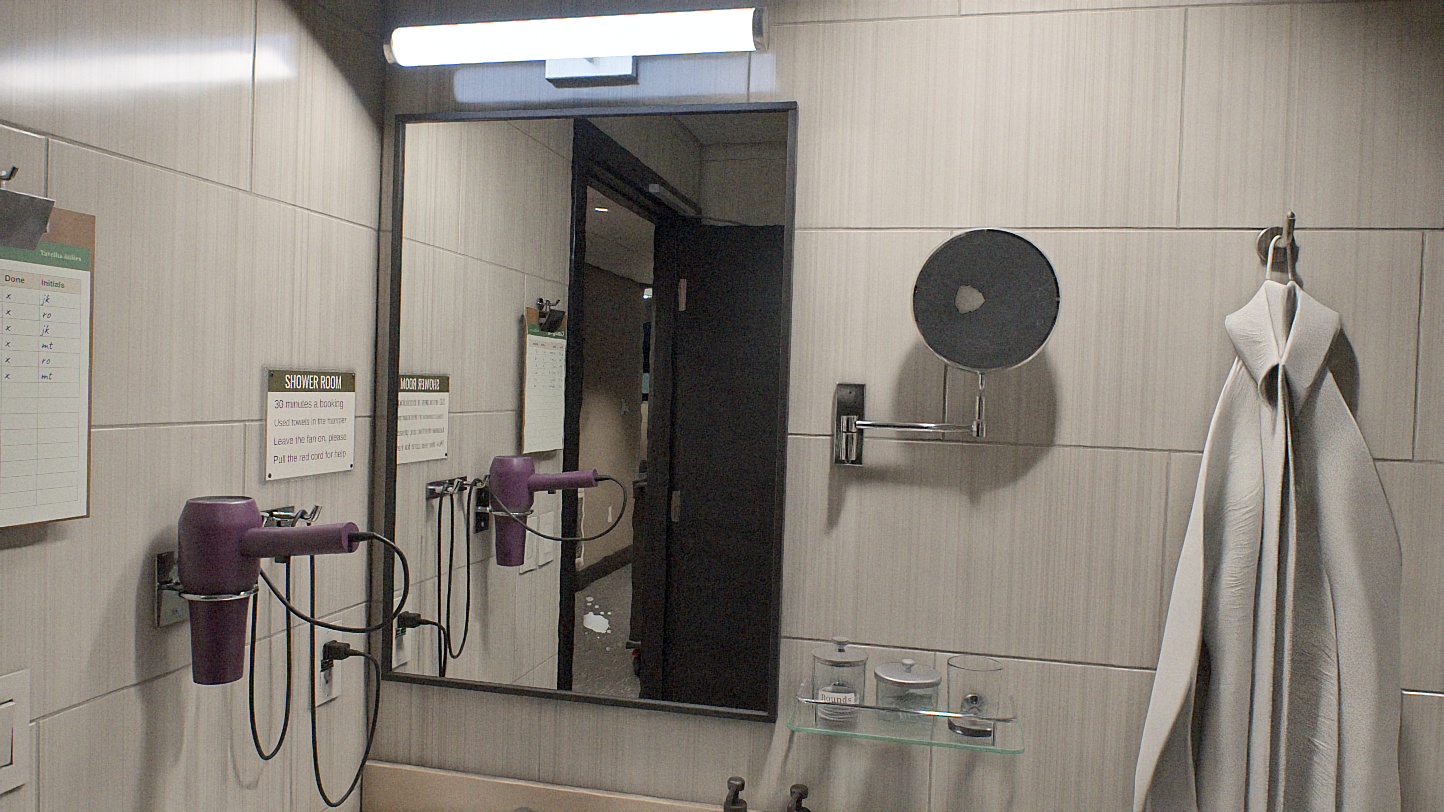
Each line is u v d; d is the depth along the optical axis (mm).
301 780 1411
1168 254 1303
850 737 1406
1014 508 1351
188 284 1165
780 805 1429
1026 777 1353
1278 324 1230
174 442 1153
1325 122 1258
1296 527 1182
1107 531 1325
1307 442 1228
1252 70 1276
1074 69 1324
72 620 1021
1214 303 1291
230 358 1239
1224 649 1232
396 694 1563
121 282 1068
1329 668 1206
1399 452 1245
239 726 1279
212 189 1197
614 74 1442
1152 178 1305
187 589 1111
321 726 1454
